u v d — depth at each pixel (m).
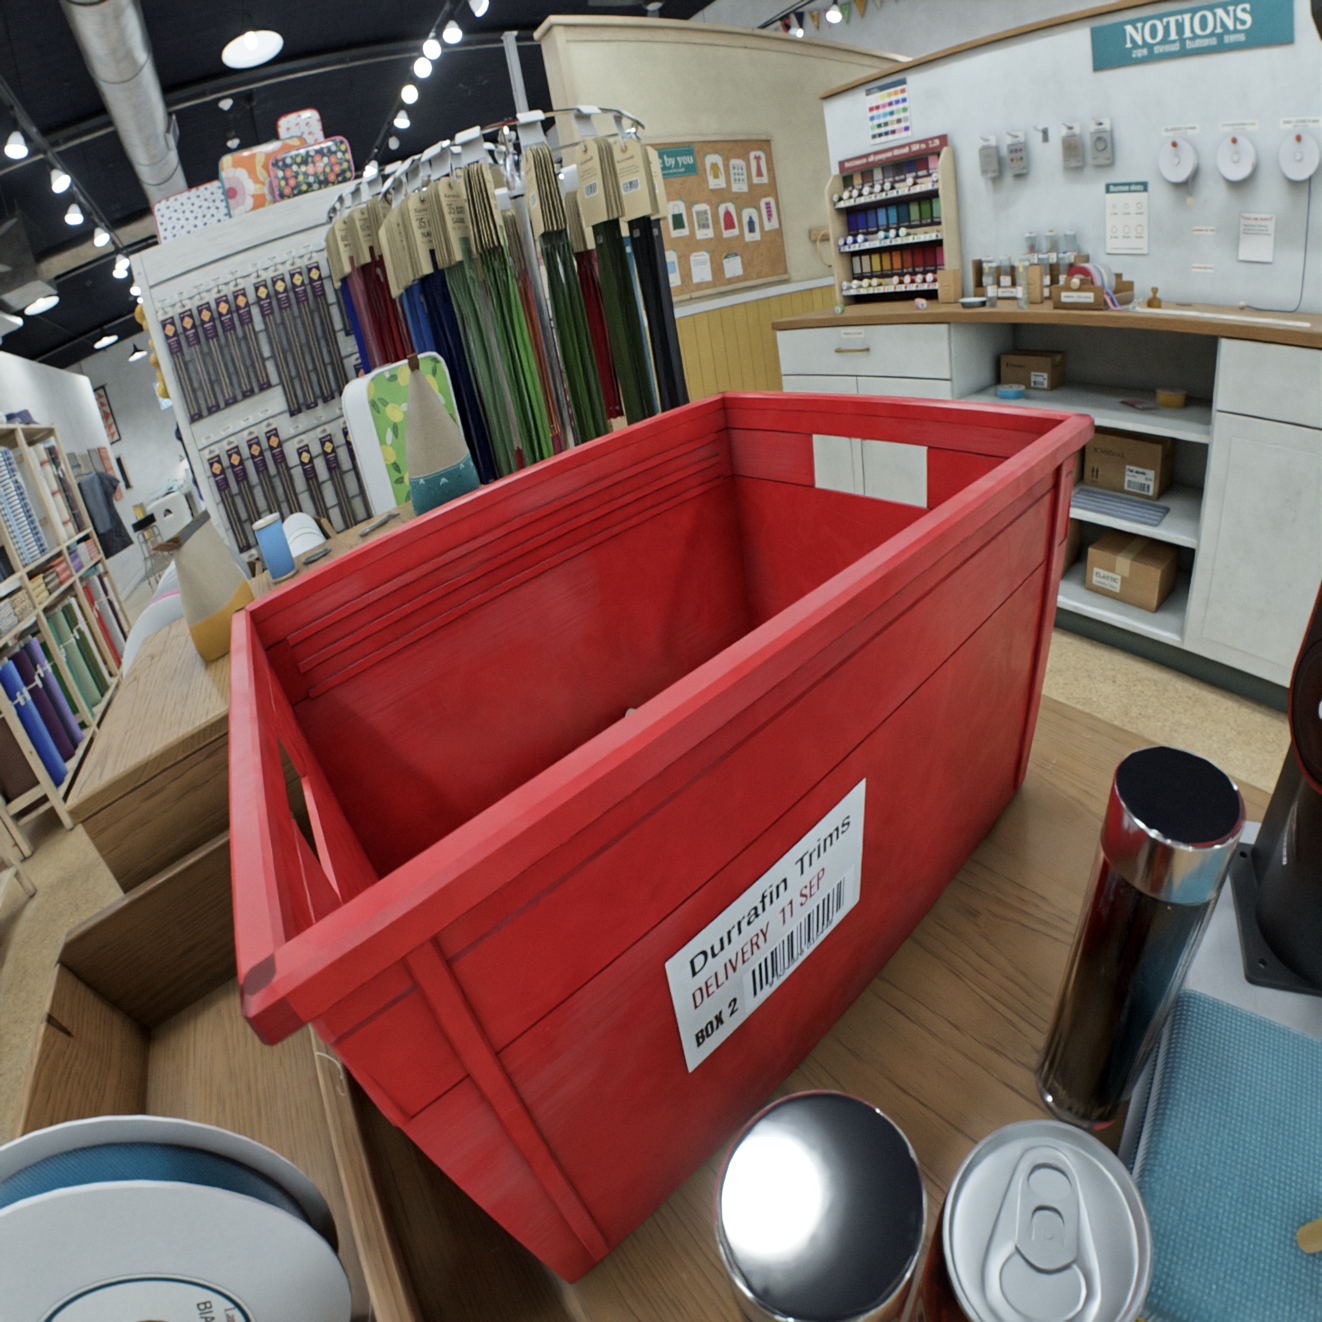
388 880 0.123
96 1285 0.124
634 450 0.470
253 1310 0.161
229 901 0.369
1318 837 0.204
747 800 0.189
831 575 0.479
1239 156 1.179
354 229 1.277
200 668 0.453
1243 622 1.354
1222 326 1.152
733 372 3.803
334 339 1.746
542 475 0.430
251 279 1.566
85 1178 0.128
